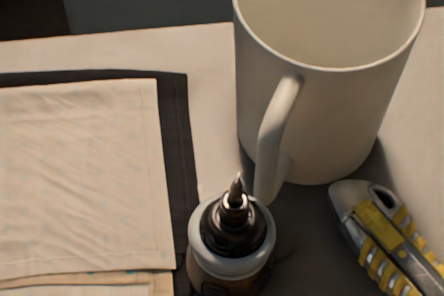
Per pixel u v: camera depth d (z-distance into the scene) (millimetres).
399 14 665
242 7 665
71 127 714
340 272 681
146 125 721
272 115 588
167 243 677
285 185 715
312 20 722
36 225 672
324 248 690
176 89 745
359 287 675
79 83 728
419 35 790
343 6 705
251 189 712
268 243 615
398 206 689
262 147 595
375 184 699
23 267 656
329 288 674
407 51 614
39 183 690
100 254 665
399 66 622
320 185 716
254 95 652
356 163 710
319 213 704
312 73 597
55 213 678
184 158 719
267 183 627
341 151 678
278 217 701
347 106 628
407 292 655
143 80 734
